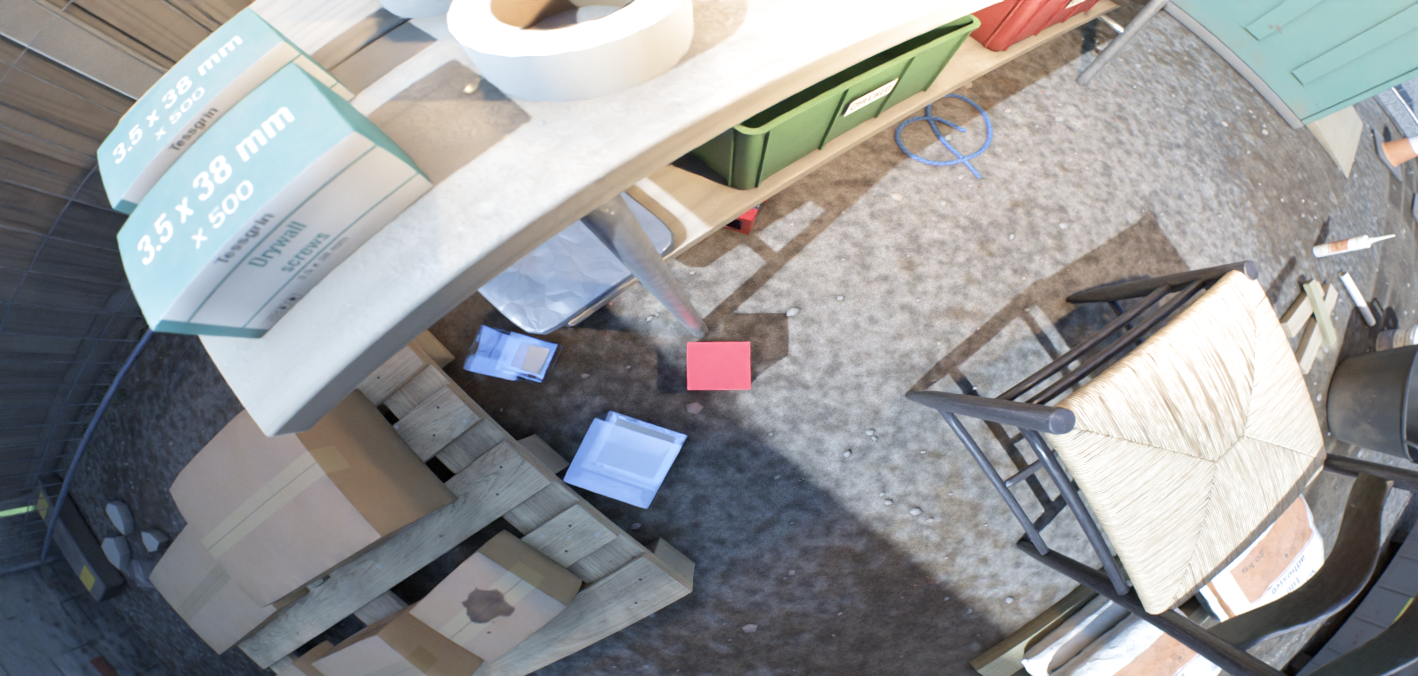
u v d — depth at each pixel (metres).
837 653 0.941
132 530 0.934
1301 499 0.683
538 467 0.838
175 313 0.159
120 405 0.968
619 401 0.973
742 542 0.957
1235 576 0.680
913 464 0.965
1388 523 0.936
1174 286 0.661
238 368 0.227
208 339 0.228
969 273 0.987
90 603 0.833
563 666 0.938
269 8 0.243
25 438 0.754
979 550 0.954
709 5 0.239
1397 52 0.404
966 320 0.981
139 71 0.457
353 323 0.228
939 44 0.505
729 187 0.695
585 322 0.981
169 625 0.924
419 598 0.946
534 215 0.232
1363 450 0.958
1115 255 0.990
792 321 0.981
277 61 0.171
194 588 0.685
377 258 0.230
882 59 0.703
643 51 0.205
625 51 0.200
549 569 0.775
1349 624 0.799
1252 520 0.490
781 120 0.496
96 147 0.517
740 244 0.989
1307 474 0.494
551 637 0.804
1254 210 1.001
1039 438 0.583
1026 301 0.984
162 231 0.156
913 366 0.976
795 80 0.252
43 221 0.509
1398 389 0.679
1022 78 1.016
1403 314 0.986
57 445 0.919
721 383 0.851
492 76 0.217
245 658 0.924
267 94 0.159
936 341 0.979
